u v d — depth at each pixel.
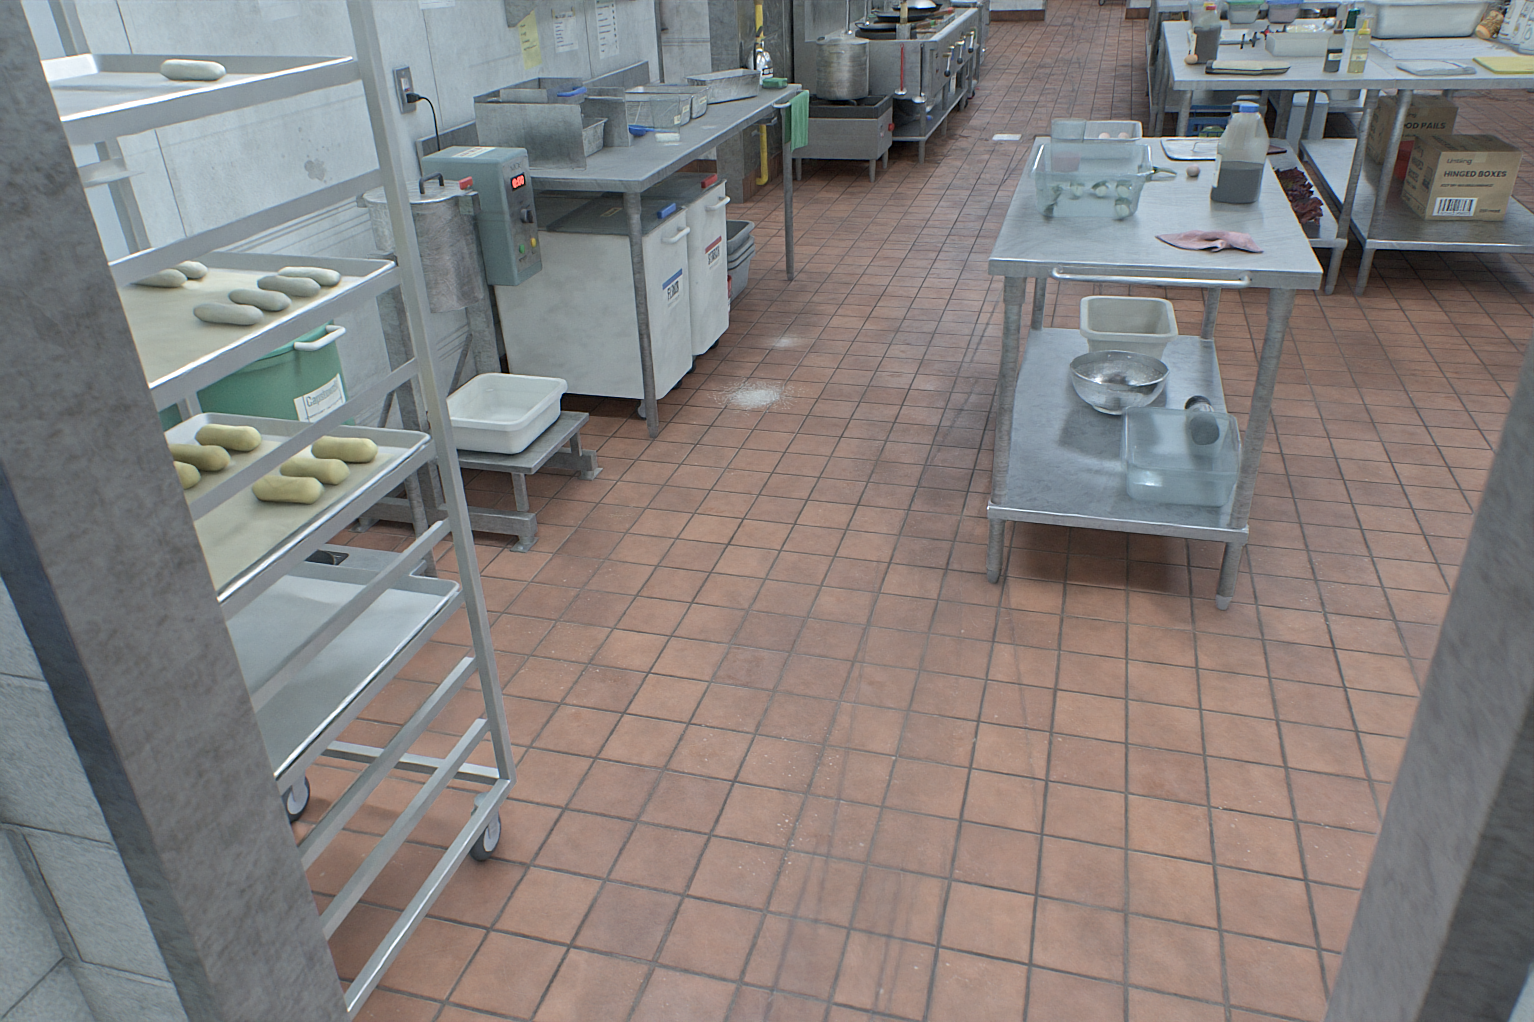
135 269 1.240
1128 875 2.114
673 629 2.880
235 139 2.863
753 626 2.880
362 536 3.370
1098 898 2.068
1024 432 3.298
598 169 3.591
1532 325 4.608
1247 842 2.178
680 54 7.182
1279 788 2.305
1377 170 6.044
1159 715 2.519
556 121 3.547
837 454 3.763
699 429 3.981
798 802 2.311
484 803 2.131
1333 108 7.781
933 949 1.979
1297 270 2.405
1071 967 1.938
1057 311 4.976
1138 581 3.010
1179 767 2.369
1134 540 3.200
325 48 3.153
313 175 3.155
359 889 1.775
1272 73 4.808
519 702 2.635
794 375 4.408
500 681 2.710
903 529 3.299
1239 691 2.586
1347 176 5.950
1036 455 3.160
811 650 2.780
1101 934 1.997
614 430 3.997
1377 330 4.624
